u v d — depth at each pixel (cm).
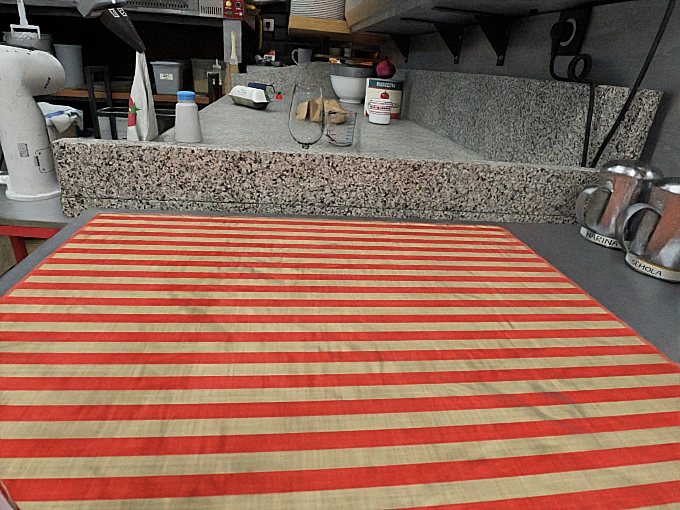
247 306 33.6
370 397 25.4
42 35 234.7
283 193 57.2
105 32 297.1
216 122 123.0
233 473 19.9
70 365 25.6
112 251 40.5
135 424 22.0
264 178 55.9
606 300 39.6
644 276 45.6
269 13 309.7
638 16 62.4
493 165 59.1
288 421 23.2
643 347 32.6
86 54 301.8
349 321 32.8
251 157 54.5
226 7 219.9
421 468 21.0
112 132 250.7
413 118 161.3
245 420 23.0
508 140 93.1
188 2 216.2
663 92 58.3
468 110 113.6
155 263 38.9
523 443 23.0
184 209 56.5
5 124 83.4
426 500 19.4
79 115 226.1
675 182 42.6
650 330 35.2
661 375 29.4
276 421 23.1
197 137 93.0
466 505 19.3
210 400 24.1
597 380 28.4
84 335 28.4
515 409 25.4
